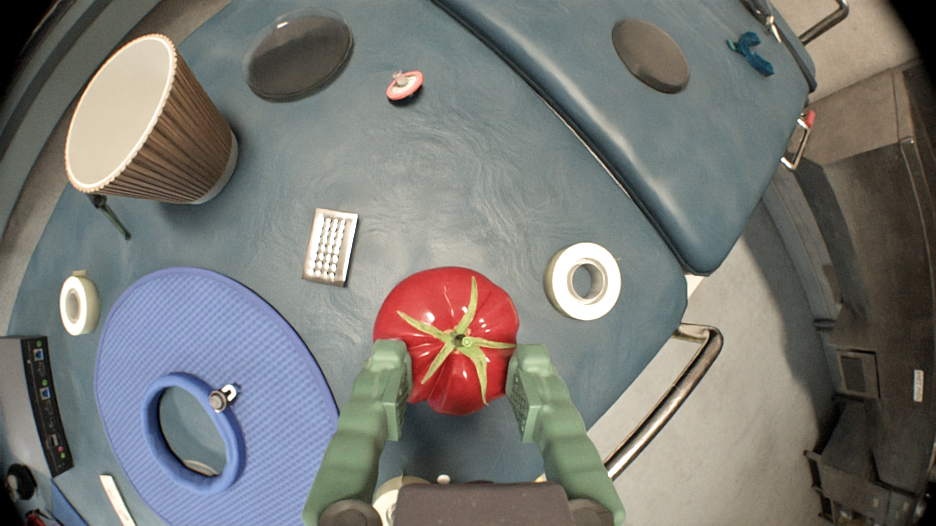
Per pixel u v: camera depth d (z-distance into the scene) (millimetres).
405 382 149
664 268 265
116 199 201
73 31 129
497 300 191
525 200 249
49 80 140
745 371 1182
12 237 199
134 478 190
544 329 250
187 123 139
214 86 216
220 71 216
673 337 357
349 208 233
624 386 261
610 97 264
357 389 132
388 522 215
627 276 259
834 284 1056
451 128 243
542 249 250
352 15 233
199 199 204
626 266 259
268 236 224
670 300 266
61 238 187
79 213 192
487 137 247
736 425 1177
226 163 202
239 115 220
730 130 282
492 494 54
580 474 96
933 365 337
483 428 243
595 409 256
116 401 189
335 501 81
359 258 233
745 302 1182
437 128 242
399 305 181
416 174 239
